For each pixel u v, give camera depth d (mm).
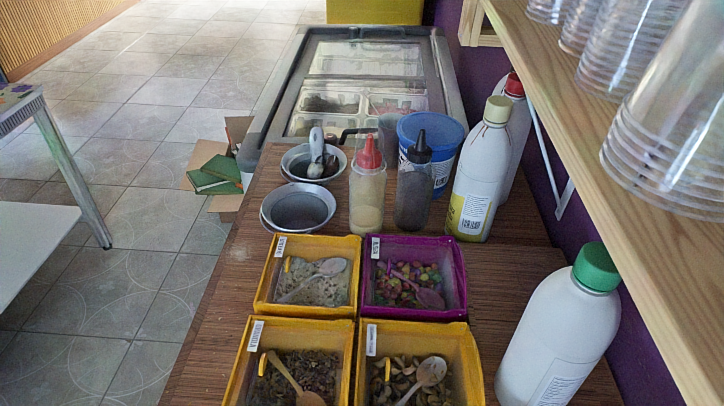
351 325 598
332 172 854
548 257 701
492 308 622
